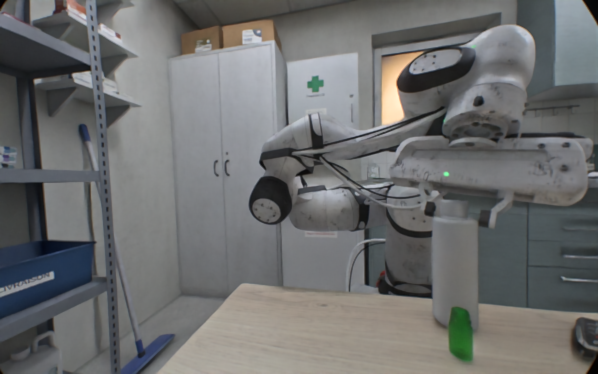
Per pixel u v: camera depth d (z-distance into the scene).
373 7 1.840
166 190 1.733
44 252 0.972
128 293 1.176
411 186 0.360
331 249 1.430
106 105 1.261
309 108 1.740
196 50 1.829
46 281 0.773
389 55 1.988
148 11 1.609
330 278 1.441
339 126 0.475
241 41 1.699
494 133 0.313
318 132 0.450
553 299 1.215
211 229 1.755
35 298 0.748
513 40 0.322
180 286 1.846
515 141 0.281
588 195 1.159
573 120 1.596
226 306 0.358
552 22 1.352
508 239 1.243
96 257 1.242
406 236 0.460
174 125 1.777
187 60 1.722
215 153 1.712
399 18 1.803
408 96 0.392
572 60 1.324
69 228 1.126
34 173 0.709
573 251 1.185
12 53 0.834
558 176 0.244
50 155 1.060
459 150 0.317
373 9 1.841
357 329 0.296
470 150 0.309
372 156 1.896
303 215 0.565
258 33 1.677
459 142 0.309
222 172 1.708
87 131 1.182
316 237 1.447
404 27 1.799
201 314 1.571
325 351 0.260
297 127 0.471
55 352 0.855
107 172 0.916
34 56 0.860
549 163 0.253
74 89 1.015
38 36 0.724
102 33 1.086
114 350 0.939
